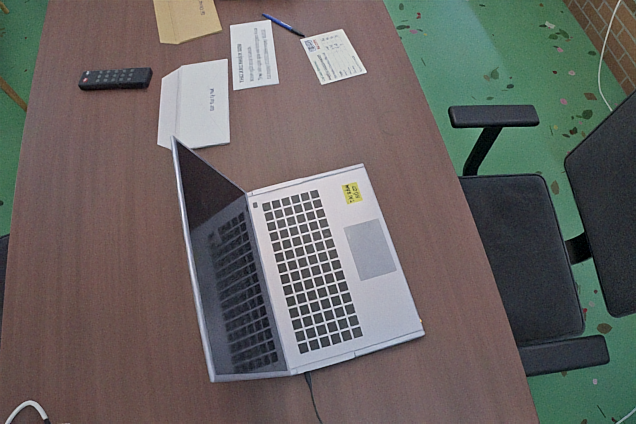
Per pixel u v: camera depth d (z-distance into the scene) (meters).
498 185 1.107
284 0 0.999
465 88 1.830
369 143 0.822
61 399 0.628
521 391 0.633
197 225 0.532
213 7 0.985
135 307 0.693
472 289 0.704
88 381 0.641
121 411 0.623
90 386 0.638
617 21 1.777
